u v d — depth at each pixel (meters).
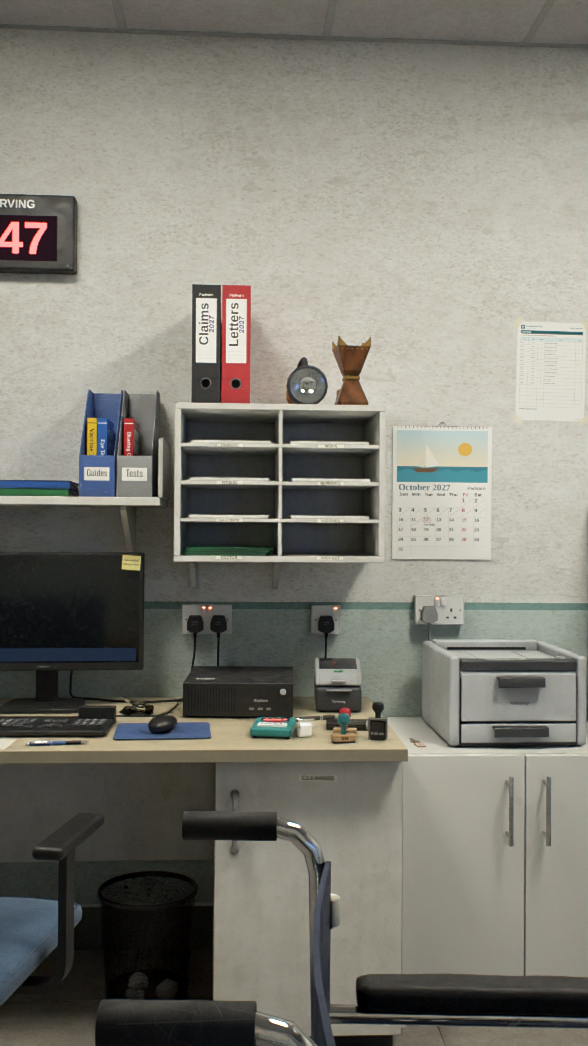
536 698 2.574
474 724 2.563
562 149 3.035
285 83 2.991
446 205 3.016
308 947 2.328
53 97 2.954
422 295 3.011
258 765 2.324
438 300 3.013
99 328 2.958
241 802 2.321
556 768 2.504
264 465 2.977
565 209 3.035
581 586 3.034
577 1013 1.095
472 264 3.019
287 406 2.655
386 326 3.005
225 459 2.971
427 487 3.004
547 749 2.563
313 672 2.989
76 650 2.745
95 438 2.751
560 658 2.589
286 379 2.988
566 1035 2.473
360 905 2.335
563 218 3.035
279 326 2.987
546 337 3.030
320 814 2.331
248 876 2.322
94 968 2.821
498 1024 1.111
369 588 2.999
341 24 2.908
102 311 2.959
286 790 2.327
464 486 3.010
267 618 2.982
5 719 2.488
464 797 2.491
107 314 2.960
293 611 2.986
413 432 3.003
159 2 2.795
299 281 2.991
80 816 1.976
